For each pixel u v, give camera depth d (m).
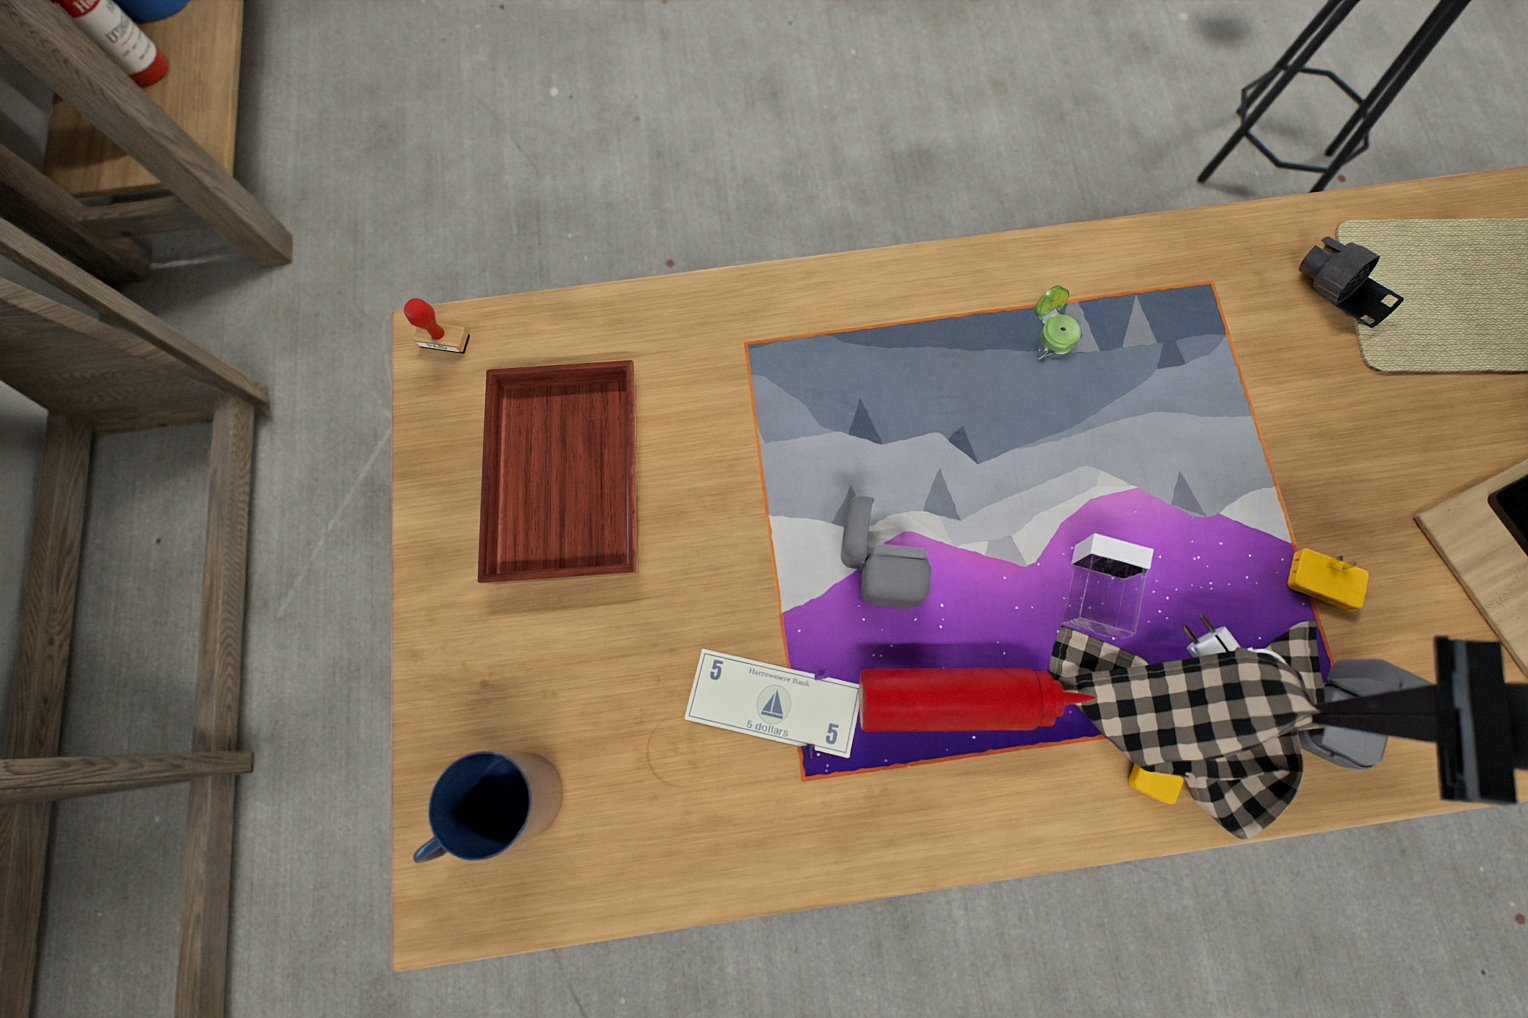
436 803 0.624
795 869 0.685
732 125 2.003
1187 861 1.535
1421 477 0.777
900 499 0.773
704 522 0.769
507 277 1.890
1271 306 0.828
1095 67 2.043
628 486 0.748
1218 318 0.824
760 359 0.815
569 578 0.746
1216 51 2.055
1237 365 0.810
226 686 1.548
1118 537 0.761
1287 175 1.952
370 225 1.931
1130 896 1.519
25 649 1.540
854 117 2.007
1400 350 0.809
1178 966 1.487
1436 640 0.512
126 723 1.618
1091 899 1.518
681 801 0.701
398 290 1.882
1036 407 0.799
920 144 1.983
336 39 2.085
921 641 0.736
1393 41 2.059
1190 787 0.687
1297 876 1.527
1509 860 1.532
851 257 0.847
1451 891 1.518
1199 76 2.034
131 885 1.536
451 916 0.677
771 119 2.007
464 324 0.829
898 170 1.963
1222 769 0.685
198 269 1.902
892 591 0.683
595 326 0.827
